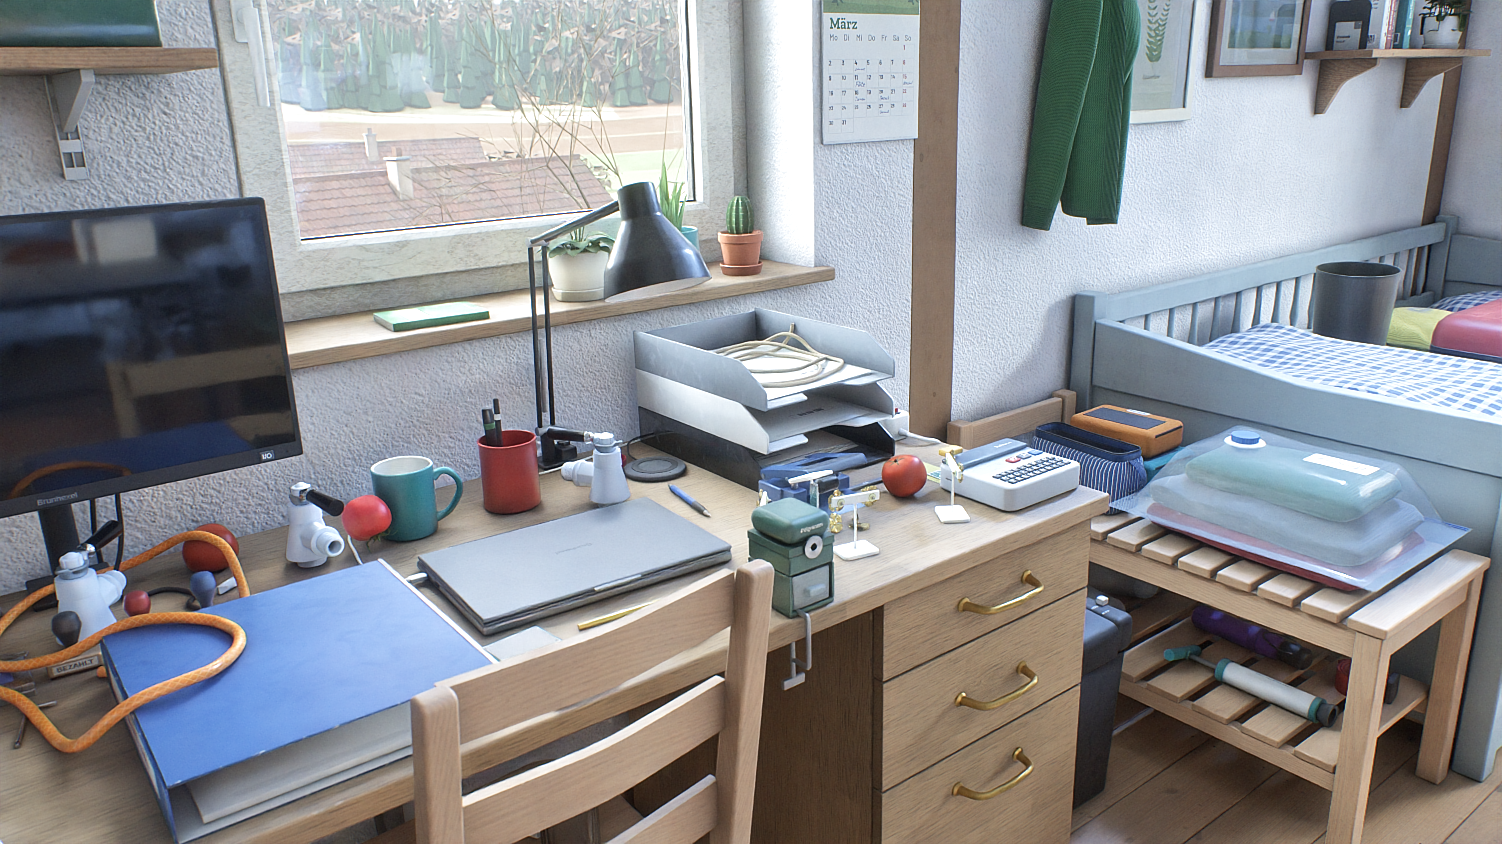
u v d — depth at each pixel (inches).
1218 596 76.81
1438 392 88.46
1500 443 76.18
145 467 50.27
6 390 46.30
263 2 61.66
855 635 54.09
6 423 46.56
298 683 38.99
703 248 84.77
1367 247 133.70
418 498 56.27
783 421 65.88
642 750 38.40
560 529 55.48
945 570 53.07
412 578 51.39
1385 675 69.56
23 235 45.52
